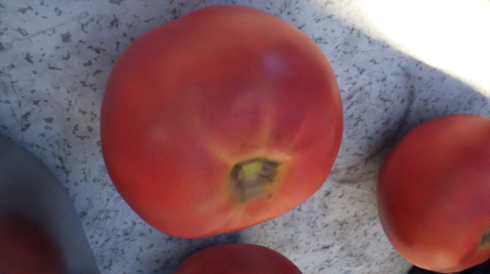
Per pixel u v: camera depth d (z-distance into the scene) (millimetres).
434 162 193
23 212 125
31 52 144
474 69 225
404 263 304
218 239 223
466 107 239
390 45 197
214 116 114
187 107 114
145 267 215
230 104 115
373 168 238
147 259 212
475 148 190
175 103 115
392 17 189
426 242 193
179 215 124
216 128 115
